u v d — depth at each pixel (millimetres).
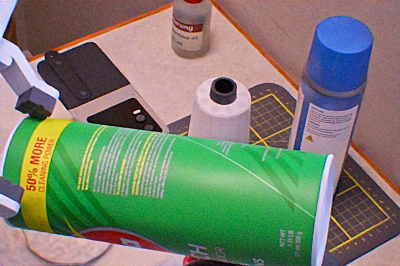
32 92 511
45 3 1734
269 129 992
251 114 1005
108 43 1073
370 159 976
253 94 1026
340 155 860
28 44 1932
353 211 923
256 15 1086
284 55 1067
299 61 1044
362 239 901
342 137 838
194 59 1063
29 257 860
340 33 778
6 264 853
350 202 931
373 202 932
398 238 908
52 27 1752
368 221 916
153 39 1082
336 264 585
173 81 1037
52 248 860
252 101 1018
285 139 983
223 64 1060
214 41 1085
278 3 1035
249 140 980
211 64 1059
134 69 1046
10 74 518
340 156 861
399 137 936
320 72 785
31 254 862
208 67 1055
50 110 516
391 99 923
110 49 1066
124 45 1072
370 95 951
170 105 1012
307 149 853
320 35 775
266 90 1031
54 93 520
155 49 1070
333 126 822
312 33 999
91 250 862
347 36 776
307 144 849
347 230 907
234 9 1126
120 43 1074
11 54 508
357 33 780
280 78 1050
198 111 878
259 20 1085
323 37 774
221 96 866
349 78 781
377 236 904
